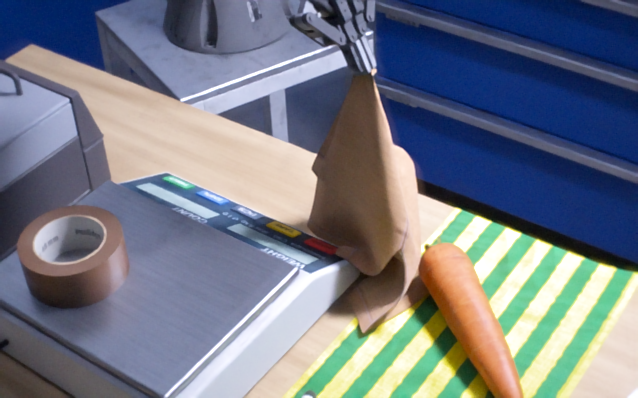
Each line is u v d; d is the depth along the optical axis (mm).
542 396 1061
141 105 1532
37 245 1073
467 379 1085
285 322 1082
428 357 1113
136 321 1034
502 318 1153
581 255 2506
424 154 2571
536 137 2296
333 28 1005
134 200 1189
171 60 1746
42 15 2916
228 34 1739
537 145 2296
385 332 1146
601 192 2297
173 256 1109
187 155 1427
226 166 1403
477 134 2427
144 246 1124
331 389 1084
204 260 1102
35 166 1248
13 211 1242
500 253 1239
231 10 1723
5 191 1218
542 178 2381
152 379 972
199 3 1725
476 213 2646
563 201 2380
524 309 1163
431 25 2288
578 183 2323
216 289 1066
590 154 2238
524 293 1183
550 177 2364
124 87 1575
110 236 1066
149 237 1136
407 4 2335
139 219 1161
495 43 2209
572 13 2083
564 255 1230
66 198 1316
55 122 1249
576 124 2235
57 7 2946
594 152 2243
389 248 1119
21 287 1080
